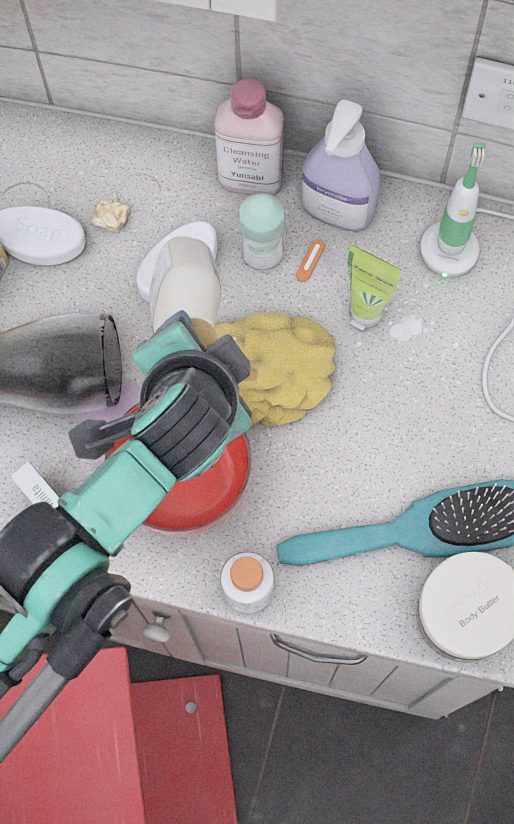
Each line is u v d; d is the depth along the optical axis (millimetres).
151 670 1847
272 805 1772
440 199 1154
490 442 1072
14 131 1192
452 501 1034
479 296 1119
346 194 1076
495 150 1075
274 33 992
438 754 1792
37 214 1130
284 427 1081
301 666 1525
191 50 1047
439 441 1073
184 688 1823
